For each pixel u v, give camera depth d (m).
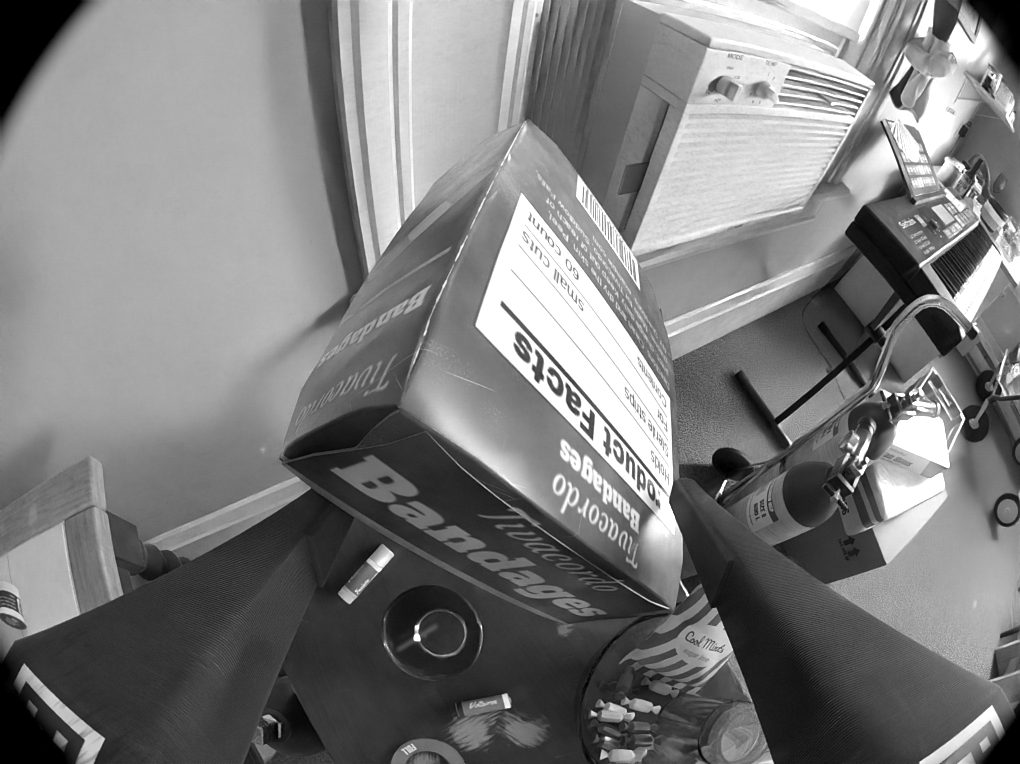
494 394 0.061
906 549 1.186
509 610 0.415
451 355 0.057
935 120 0.938
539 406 0.069
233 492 0.789
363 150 0.376
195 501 0.736
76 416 0.408
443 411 0.053
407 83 0.344
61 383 0.358
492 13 0.319
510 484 0.058
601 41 0.465
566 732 0.359
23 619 0.212
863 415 0.678
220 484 0.741
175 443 0.582
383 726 0.341
